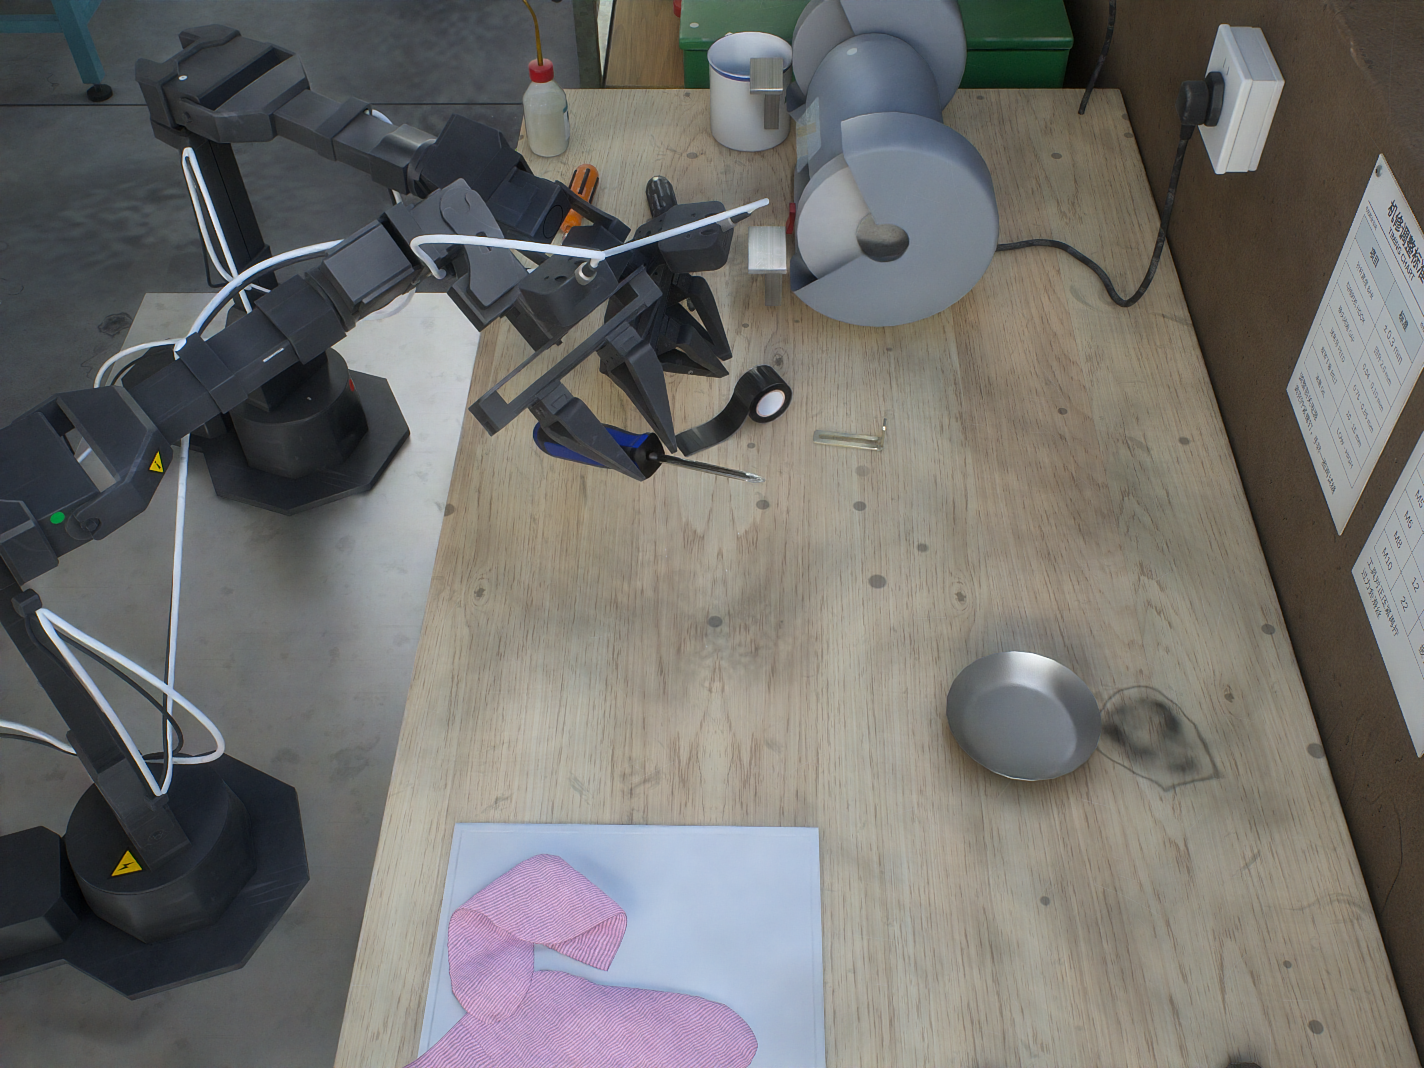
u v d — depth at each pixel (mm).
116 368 1554
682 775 983
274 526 1395
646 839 949
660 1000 871
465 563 1115
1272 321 1107
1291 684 1025
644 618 1075
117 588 1346
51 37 3342
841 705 1020
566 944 896
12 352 2593
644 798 972
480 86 3165
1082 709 993
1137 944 895
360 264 870
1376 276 918
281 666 1281
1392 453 898
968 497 1152
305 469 1422
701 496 1158
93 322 2646
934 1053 852
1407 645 871
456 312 1607
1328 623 996
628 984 882
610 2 3036
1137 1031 859
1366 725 933
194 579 1351
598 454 948
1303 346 1044
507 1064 847
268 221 2845
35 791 1199
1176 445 1187
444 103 3121
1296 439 1056
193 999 1075
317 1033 1056
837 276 1202
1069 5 1824
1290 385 1064
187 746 1226
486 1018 863
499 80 3180
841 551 1116
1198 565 1101
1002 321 1296
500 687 1035
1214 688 1024
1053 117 1516
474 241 812
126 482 823
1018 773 969
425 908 920
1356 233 949
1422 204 860
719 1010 867
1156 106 1429
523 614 1080
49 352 2592
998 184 1437
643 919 910
